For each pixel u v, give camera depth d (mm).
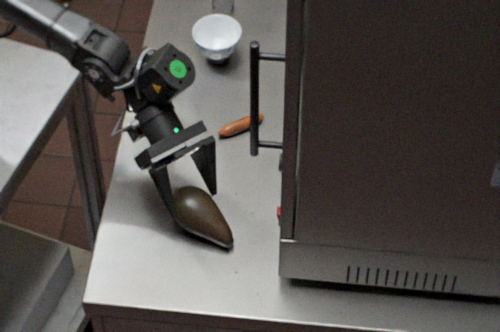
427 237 1577
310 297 1704
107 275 1728
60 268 2499
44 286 2448
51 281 2471
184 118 1913
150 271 1732
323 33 1296
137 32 3260
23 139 2004
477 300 1700
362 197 1524
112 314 1718
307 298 1703
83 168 2329
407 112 1383
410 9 1250
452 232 1562
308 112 1404
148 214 1795
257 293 1709
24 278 2460
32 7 1645
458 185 1481
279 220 1697
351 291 1710
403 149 1438
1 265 2480
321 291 1711
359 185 1505
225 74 1972
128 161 1859
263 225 1782
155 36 2028
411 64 1318
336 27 1286
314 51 1320
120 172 1845
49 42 1666
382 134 1420
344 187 1512
